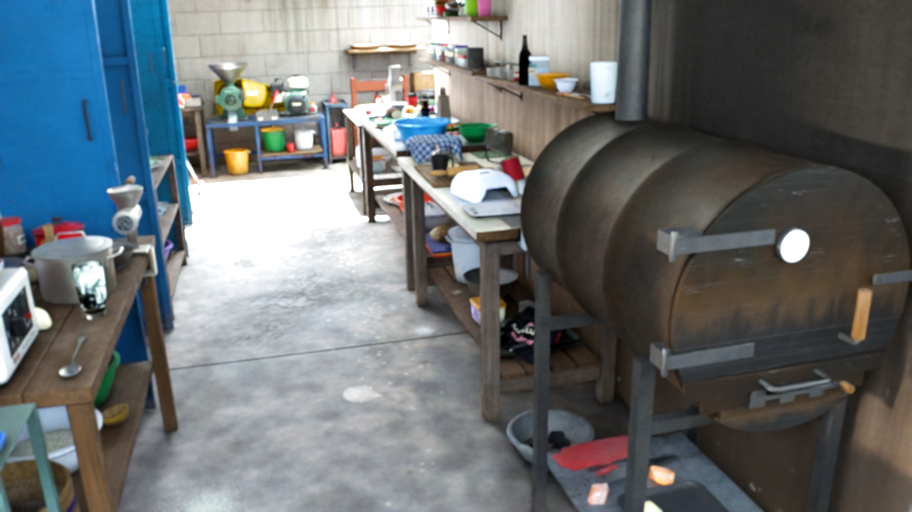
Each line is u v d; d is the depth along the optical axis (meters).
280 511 2.476
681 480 2.262
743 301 1.478
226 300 4.344
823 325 1.551
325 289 4.483
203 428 2.989
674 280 1.451
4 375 1.614
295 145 8.507
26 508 2.016
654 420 1.670
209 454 2.809
